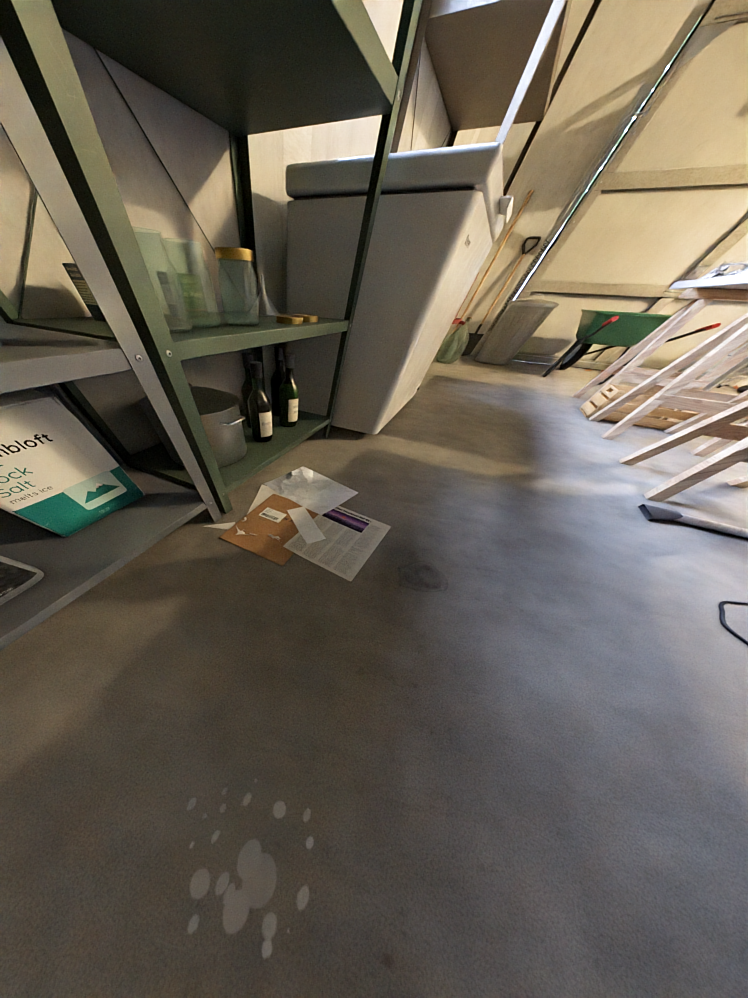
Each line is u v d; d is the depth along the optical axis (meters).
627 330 1.882
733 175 1.674
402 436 1.202
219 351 0.419
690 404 1.097
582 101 1.712
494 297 2.607
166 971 0.245
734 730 0.408
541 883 0.292
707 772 0.369
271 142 0.638
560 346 2.675
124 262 0.260
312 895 0.279
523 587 0.594
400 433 1.227
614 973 0.254
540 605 0.561
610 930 0.272
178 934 0.259
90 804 0.320
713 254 1.914
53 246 0.439
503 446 1.170
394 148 1.003
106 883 0.279
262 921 0.266
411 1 0.387
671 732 0.402
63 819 0.310
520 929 0.270
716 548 0.724
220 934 0.260
